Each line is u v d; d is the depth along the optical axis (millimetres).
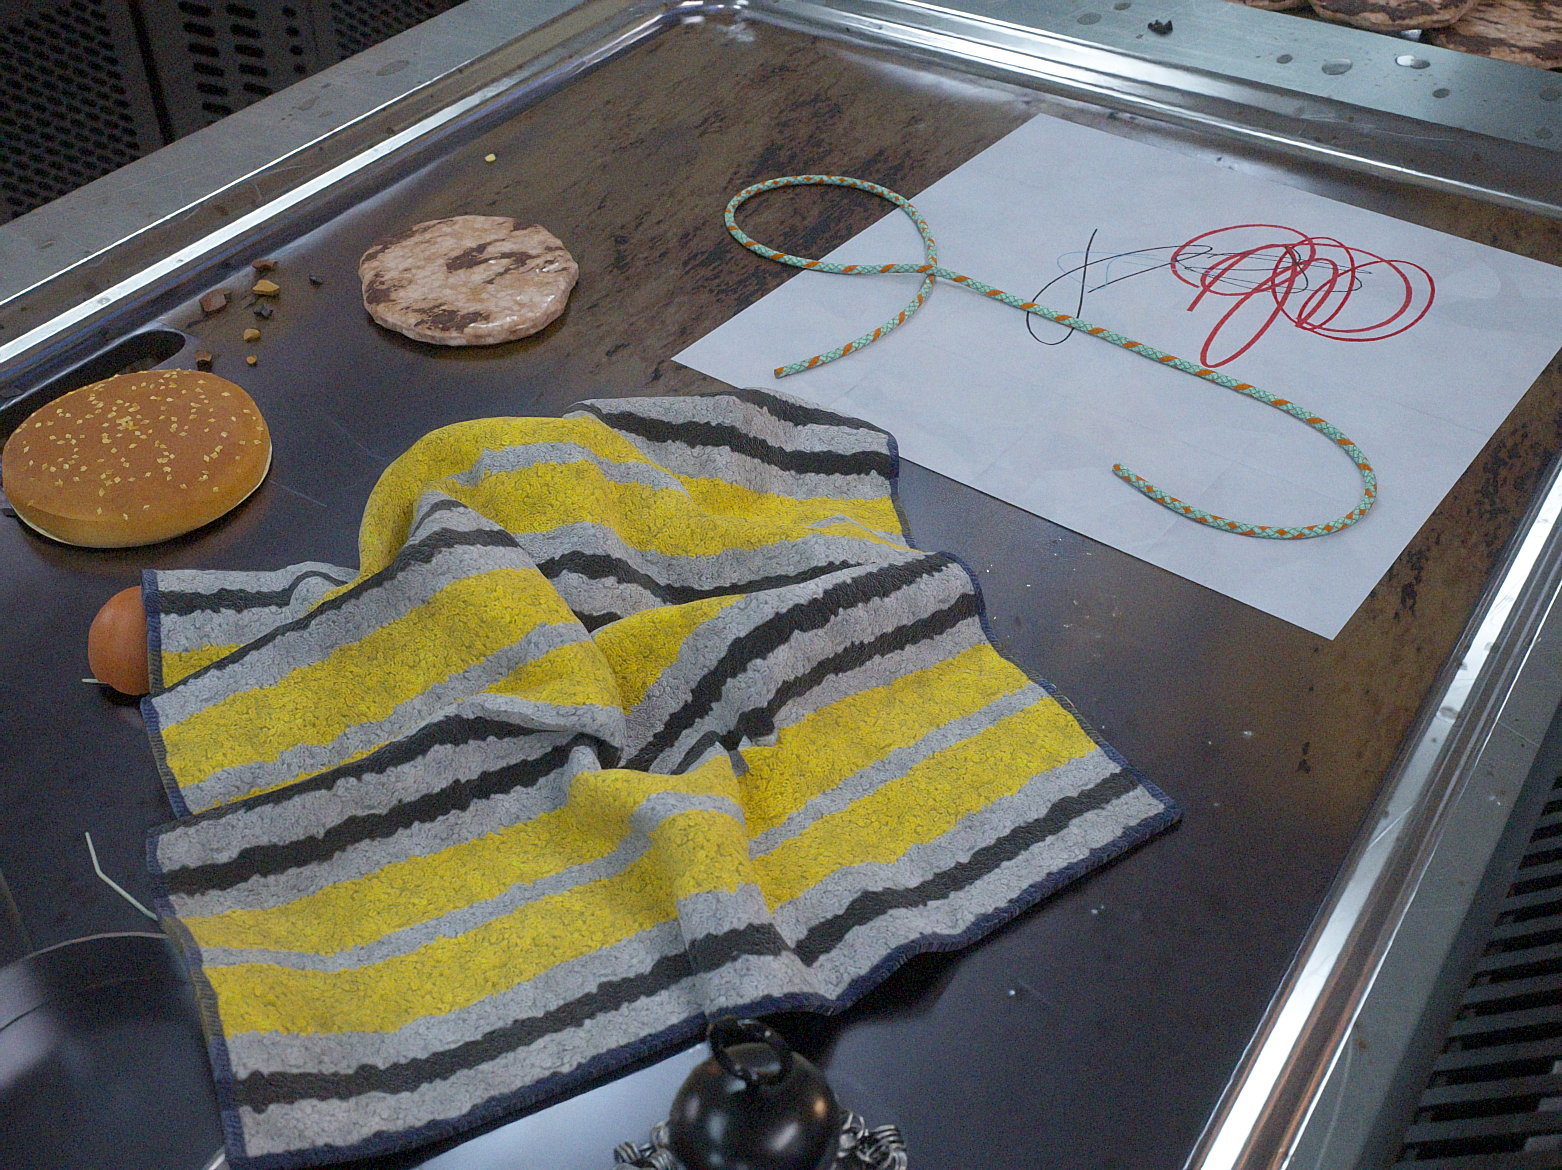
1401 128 915
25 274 794
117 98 2430
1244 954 521
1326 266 841
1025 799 563
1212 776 578
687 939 501
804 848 543
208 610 600
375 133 926
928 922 520
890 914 516
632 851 540
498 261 826
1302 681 613
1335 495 697
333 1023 488
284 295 827
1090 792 567
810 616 572
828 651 578
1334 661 622
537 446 628
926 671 604
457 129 956
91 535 669
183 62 2460
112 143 2406
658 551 629
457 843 548
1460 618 639
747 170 926
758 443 675
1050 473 710
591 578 603
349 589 596
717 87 1009
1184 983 513
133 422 699
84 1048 497
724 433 663
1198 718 599
